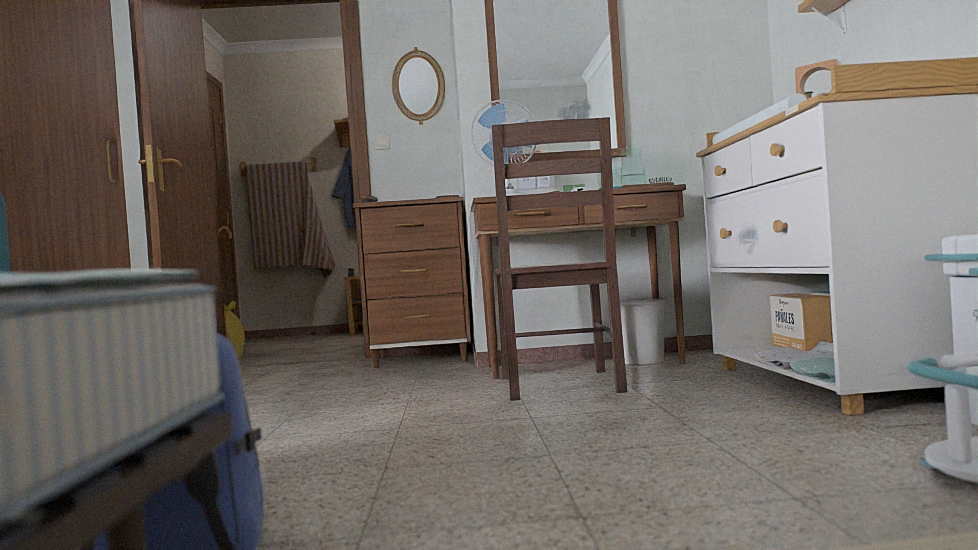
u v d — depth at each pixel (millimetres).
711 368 2621
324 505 1354
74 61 3029
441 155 3687
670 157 3121
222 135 5317
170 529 1013
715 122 3130
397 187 3677
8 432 480
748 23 3132
